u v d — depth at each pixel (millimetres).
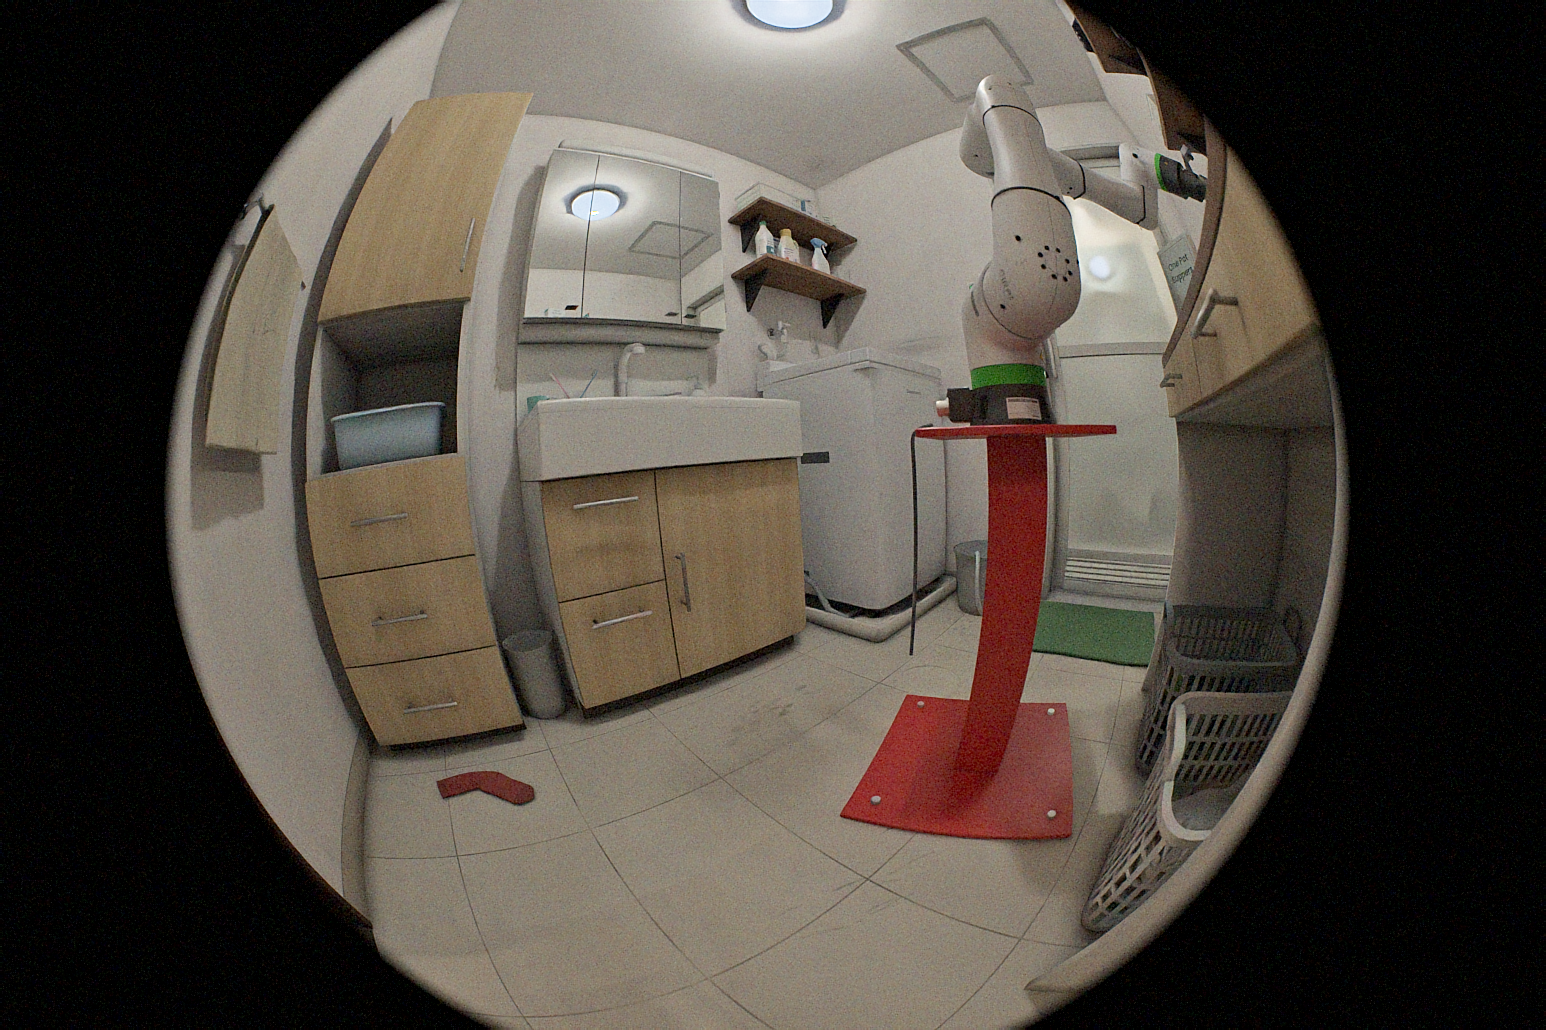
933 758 664
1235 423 347
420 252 540
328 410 525
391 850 243
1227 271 84
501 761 667
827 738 820
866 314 1893
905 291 1689
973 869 354
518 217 1016
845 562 1421
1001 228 346
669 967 228
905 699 911
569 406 798
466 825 425
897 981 172
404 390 865
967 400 570
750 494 1146
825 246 1731
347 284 419
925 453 1467
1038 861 307
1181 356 341
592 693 864
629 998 148
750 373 1719
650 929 304
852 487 1359
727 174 1566
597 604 880
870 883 389
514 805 534
